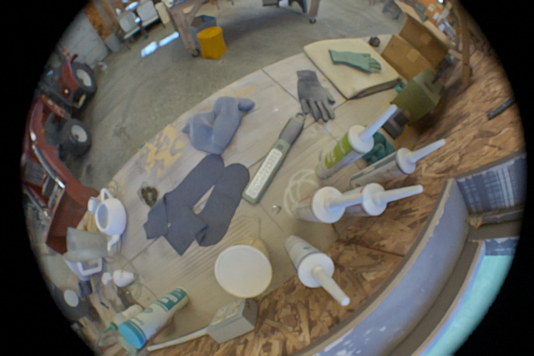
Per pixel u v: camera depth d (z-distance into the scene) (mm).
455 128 250
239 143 453
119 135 1488
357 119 491
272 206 411
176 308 256
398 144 476
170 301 256
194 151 443
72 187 806
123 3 1284
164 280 340
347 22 2395
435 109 533
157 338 267
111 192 396
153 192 406
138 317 151
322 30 2148
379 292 131
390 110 154
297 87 501
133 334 108
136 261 345
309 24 2197
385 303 114
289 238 364
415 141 486
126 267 334
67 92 935
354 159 266
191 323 307
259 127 468
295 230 397
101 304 260
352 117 492
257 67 1764
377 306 115
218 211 400
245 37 1981
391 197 167
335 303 181
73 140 1007
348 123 485
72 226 1016
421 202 219
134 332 112
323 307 189
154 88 1683
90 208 314
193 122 394
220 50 1725
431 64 419
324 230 398
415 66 487
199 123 393
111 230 305
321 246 387
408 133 493
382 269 175
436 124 404
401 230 214
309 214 229
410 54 464
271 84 516
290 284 339
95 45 1611
